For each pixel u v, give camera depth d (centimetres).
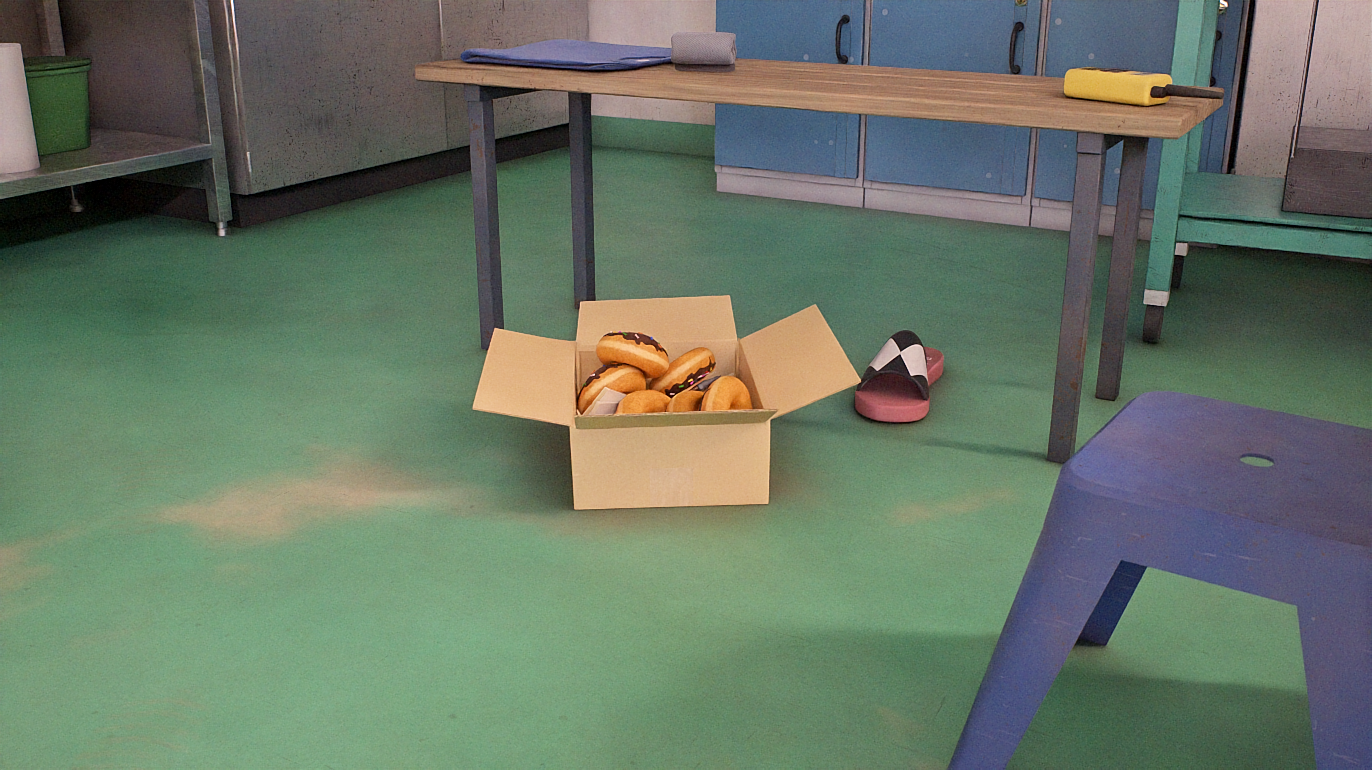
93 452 163.1
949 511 147.4
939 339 208.3
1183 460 90.8
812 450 164.4
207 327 213.8
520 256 259.5
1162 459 90.9
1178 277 234.4
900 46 285.7
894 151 293.6
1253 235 194.5
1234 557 81.8
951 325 215.6
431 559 136.0
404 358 198.7
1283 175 253.9
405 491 152.3
